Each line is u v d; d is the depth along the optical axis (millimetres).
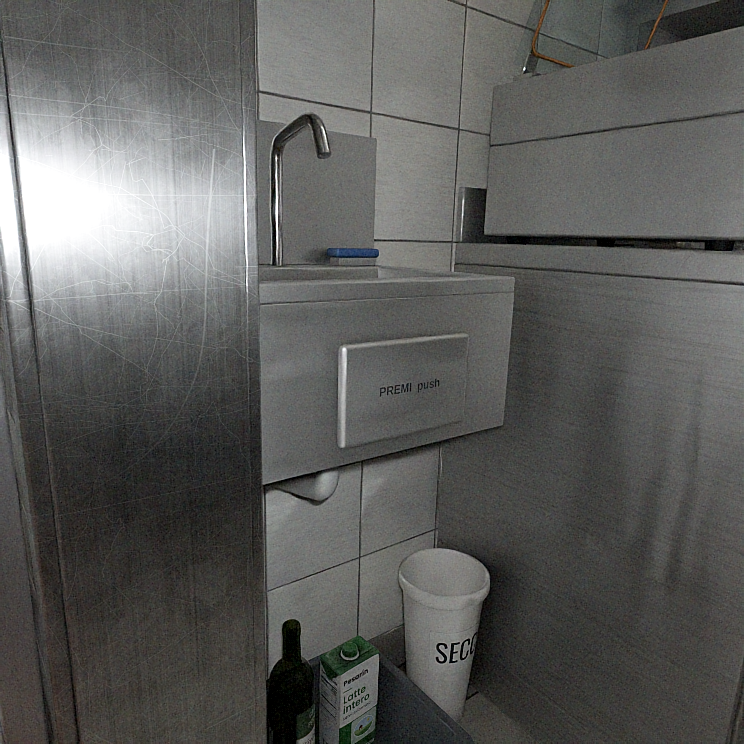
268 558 996
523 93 972
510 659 1113
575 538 960
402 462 1142
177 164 416
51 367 394
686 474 801
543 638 1041
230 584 517
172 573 480
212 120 425
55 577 430
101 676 461
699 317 763
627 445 866
